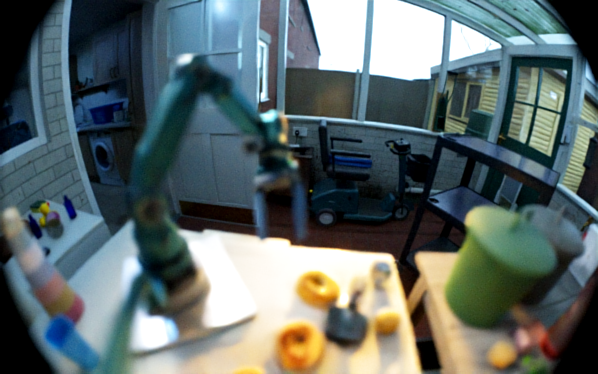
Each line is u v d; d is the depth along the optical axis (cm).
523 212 25.6
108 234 63.1
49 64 54.2
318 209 201.5
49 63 54.0
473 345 27.7
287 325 34.5
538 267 20.8
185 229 190.7
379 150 232.4
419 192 238.8
